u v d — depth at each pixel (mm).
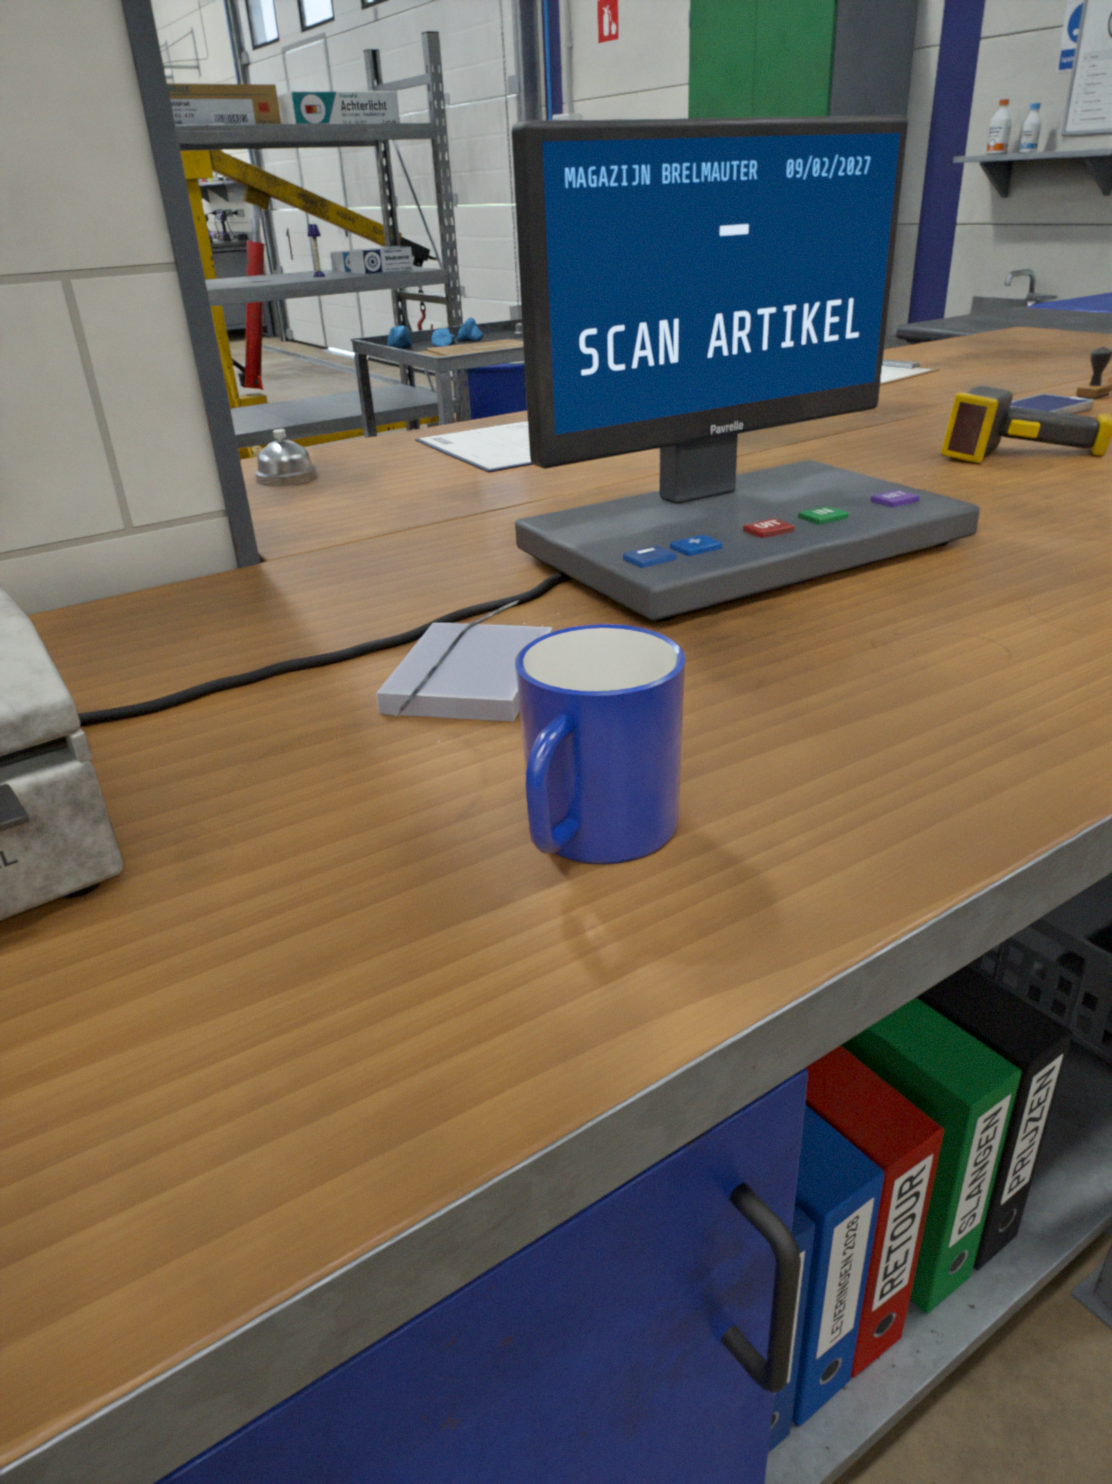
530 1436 480
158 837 536
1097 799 532
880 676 671
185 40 10050
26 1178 351
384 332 8215
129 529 863
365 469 1236
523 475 1179
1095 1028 1356
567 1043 396
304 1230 329
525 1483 495
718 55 4088
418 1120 366
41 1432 278
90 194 757
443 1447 441
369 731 632
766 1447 663
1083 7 3346
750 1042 402
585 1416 504
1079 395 1427
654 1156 394
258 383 4504
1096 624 732
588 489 1116
